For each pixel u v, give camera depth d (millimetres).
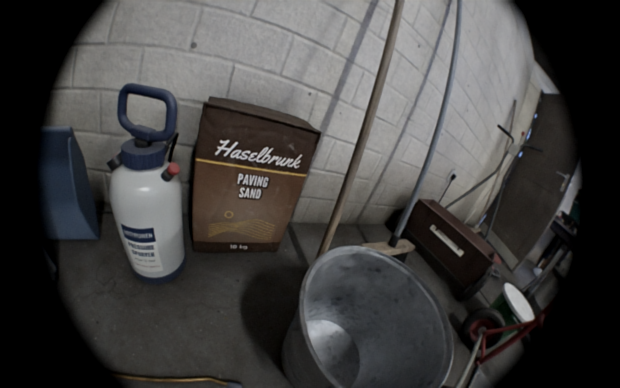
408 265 758
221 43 360
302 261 595
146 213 250
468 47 580
